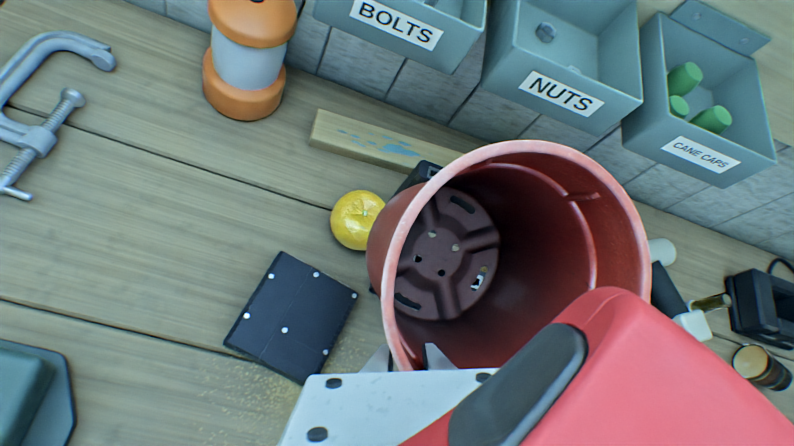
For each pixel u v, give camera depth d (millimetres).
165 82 575
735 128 508
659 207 793
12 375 373
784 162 656
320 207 589
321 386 178
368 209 550
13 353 380
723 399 81
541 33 481
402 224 258
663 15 485
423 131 681
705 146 450
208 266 513
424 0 448
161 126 553
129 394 447
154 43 589
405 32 394
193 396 463
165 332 476
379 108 669
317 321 507
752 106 497
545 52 480
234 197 551
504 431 83
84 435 424
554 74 406
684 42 507
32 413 395
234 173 562
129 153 529
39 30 546
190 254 511
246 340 477
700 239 794
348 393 172
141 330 471
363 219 543
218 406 467
